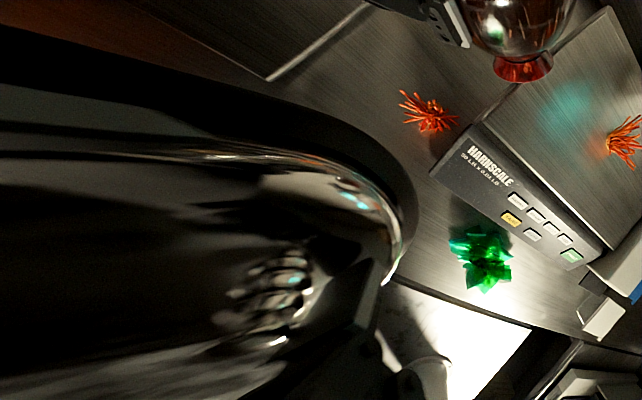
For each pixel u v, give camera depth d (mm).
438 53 256
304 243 56
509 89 250
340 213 63
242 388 270
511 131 247
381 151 90
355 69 213
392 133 261
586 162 322
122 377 227
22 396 213
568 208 363
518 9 103
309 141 64
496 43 125
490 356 541
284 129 59
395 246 89
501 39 122
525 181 298
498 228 402
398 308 368
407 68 243
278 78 184
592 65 271
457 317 449
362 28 203
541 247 416
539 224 364
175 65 164
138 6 151
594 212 367
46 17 151
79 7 152
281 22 170
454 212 347
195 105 50
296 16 173
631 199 408
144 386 235
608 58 280
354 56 208
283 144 57
